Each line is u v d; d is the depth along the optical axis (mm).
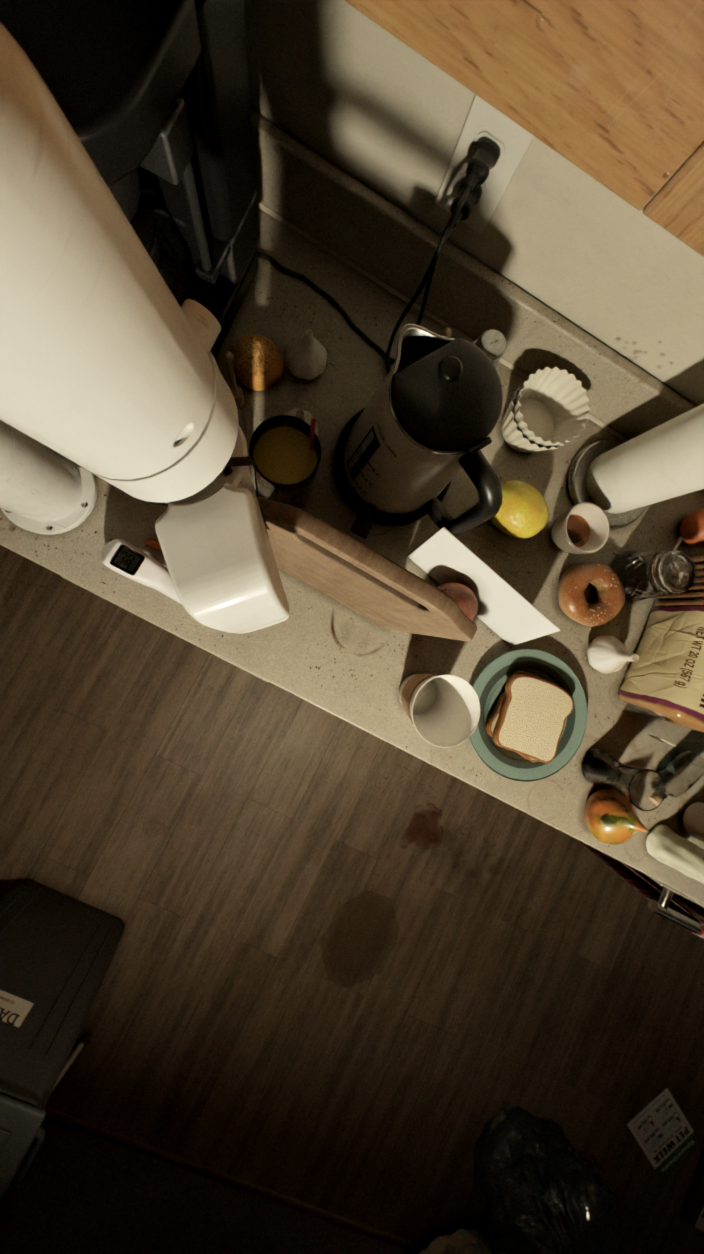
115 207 111
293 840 1491
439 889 1556
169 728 1446
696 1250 1651
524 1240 1561
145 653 1443
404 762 1552
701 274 450
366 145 493
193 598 217
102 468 164
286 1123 1460
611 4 122
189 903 1439
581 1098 1606
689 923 843
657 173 149
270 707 1493
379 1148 1500
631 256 466
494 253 535
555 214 465
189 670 1460
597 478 633
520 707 607
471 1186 1540
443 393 406
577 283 520
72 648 1412
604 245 469
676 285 471
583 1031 1615
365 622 617
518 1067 1577
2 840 1368
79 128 275
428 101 429
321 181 537
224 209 452
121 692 1429
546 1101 1587
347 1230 1477
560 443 584
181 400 153
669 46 124
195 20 301
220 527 216
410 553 629
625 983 1643
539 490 660
